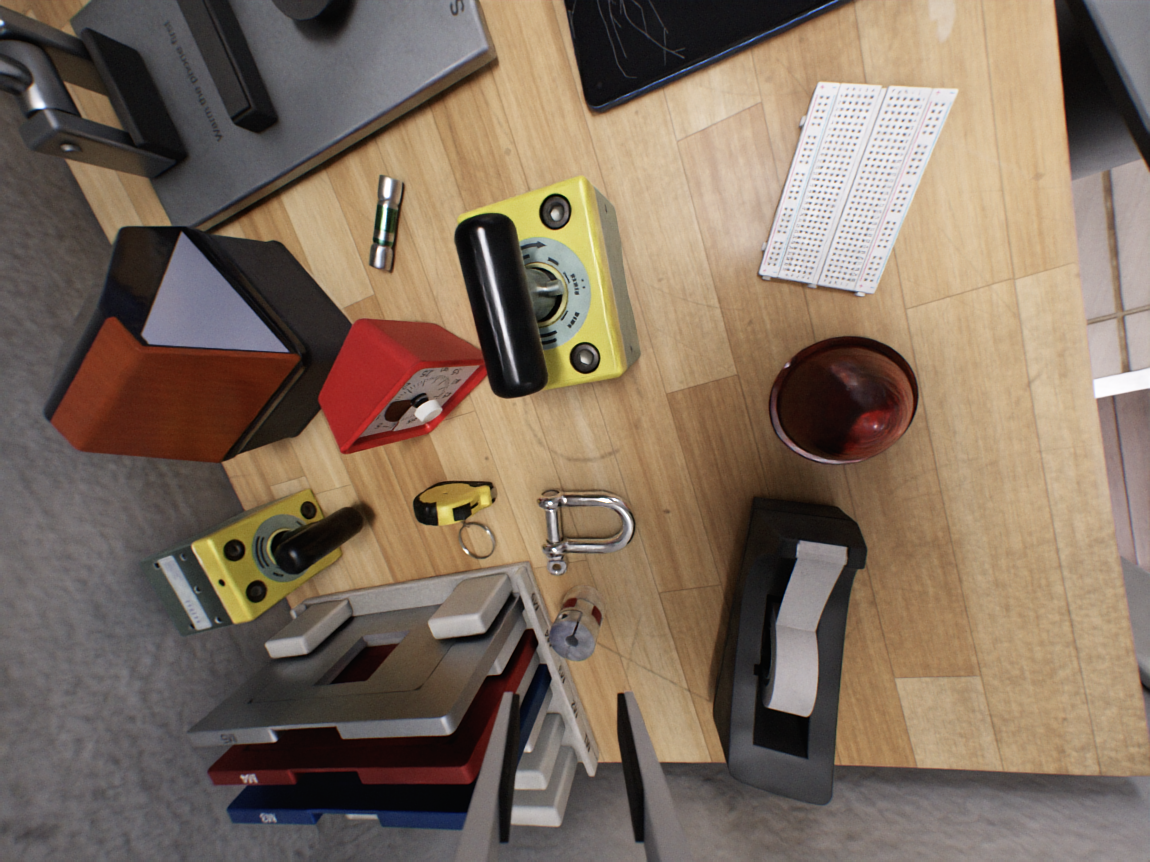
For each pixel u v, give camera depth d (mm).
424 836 387
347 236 311
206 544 302
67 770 289
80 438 248
